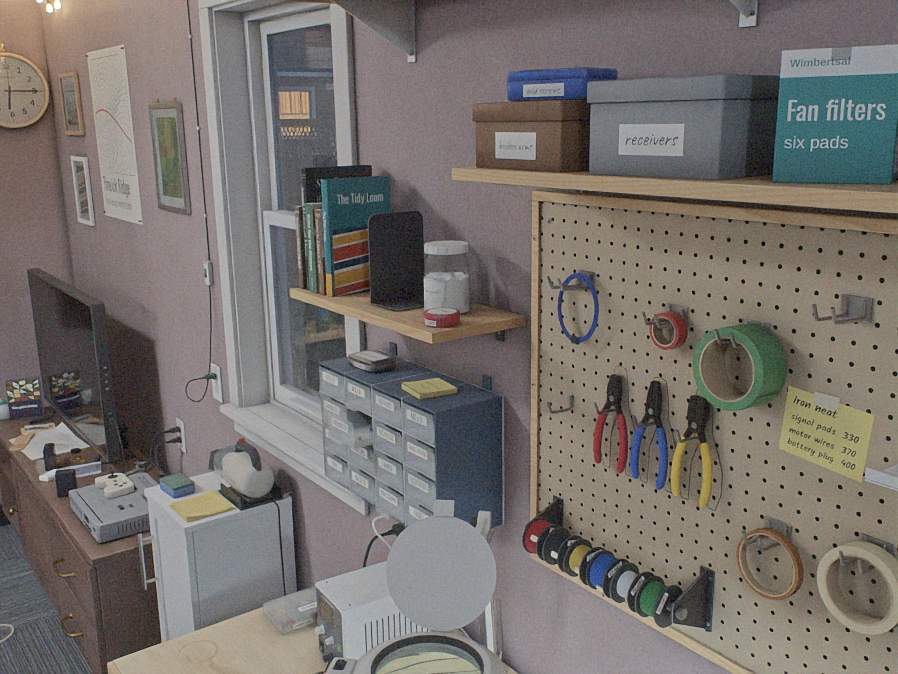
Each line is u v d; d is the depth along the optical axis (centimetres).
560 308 140.4
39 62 384.2
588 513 145.3
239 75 245.6
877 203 80.9
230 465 241.8
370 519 211.7
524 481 161.5
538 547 142.7
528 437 158.6
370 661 100.1
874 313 101.1
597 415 140.0
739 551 118.9
